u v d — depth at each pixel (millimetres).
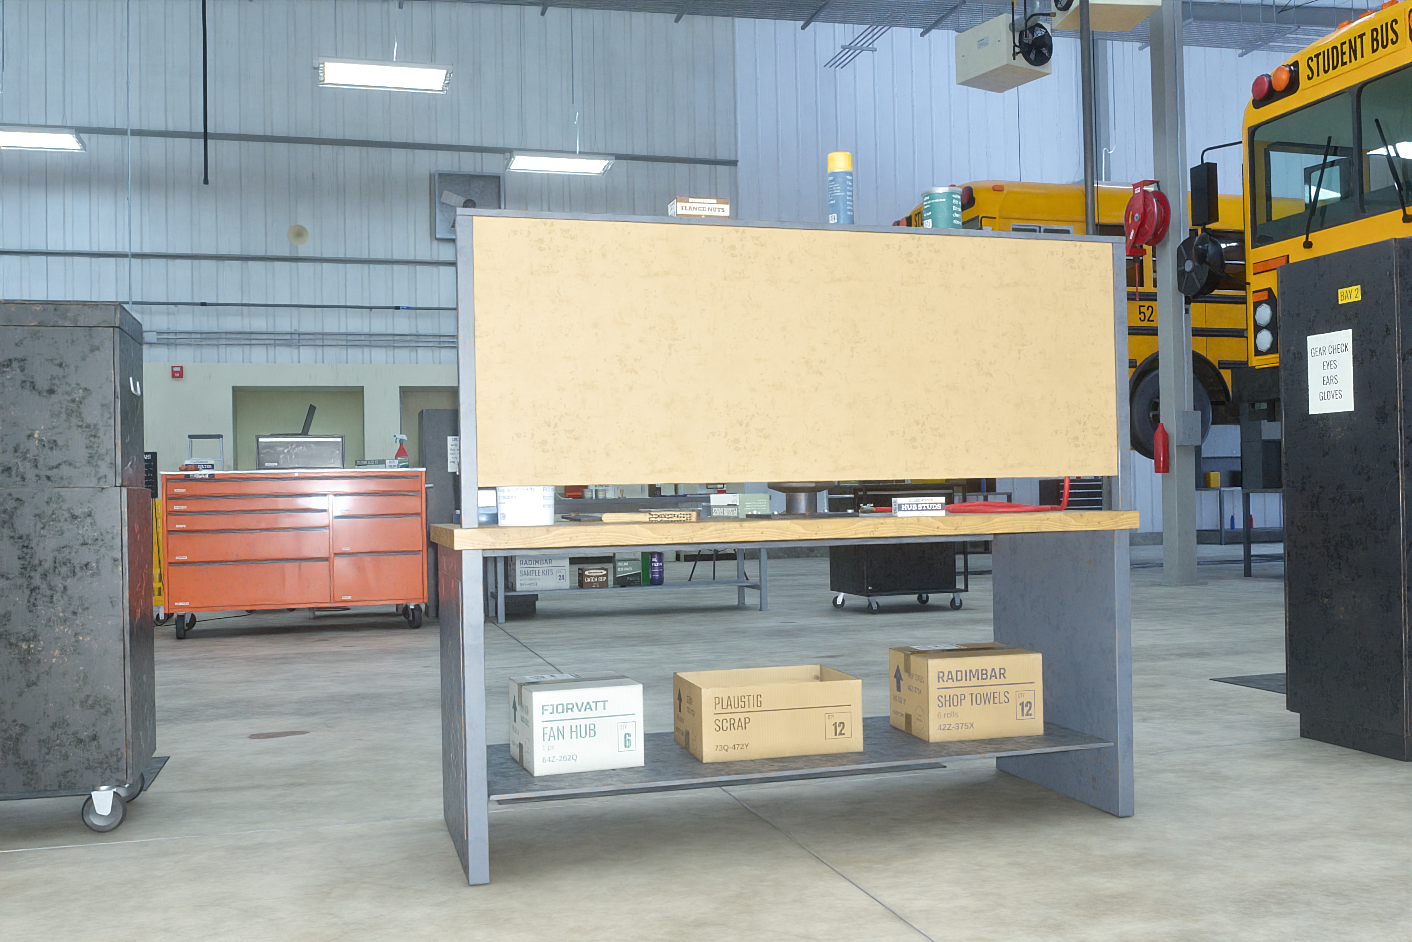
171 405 16121
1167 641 7645
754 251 3298
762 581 10215
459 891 3050
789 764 3401
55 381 3581
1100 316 3581
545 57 17524
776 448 3308
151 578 4084
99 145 15914
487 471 3101
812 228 3336
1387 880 2961
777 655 7395
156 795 4108
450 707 3429
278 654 7902
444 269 17093
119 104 16004
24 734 3536
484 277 3104
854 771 4258
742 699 3465
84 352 3602
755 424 3293
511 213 3117
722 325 3271
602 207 17703
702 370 3255
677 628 9006
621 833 3553
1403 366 4199
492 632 8979
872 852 3314
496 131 17316
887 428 3396
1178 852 3242
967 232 3461
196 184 16252
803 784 4108
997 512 3736
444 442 10242
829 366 3352
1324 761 4253
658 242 3227
